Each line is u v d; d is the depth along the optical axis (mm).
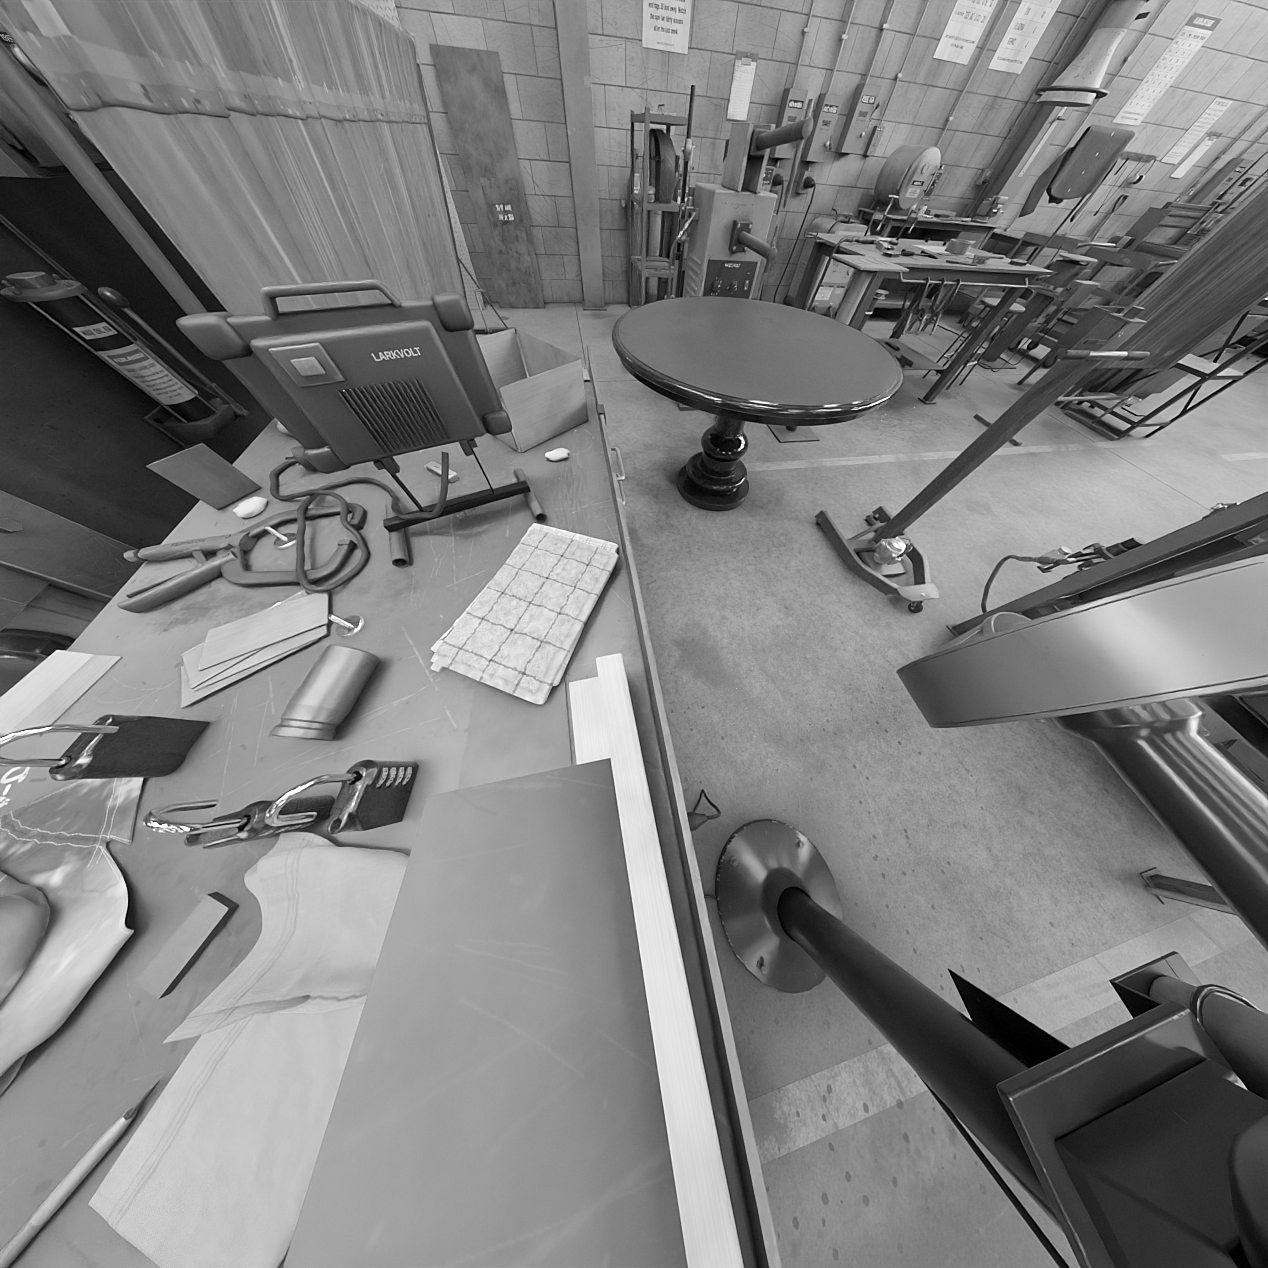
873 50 2571
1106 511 1966
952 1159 647
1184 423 2806
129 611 331
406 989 153
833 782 1031
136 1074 181
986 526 1808
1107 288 4608
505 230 2982
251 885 217
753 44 2454
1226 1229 172
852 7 2374
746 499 1810
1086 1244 200
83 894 217
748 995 761
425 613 362
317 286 233
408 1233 120
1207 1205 181
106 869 225
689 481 1787
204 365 1079
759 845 891
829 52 2544
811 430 2275
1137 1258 187
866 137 2971
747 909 808
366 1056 138
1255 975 826
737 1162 177
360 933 207
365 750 282
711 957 189
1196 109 3179
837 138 2946
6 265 710
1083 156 2489
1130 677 161
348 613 356
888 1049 725
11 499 538
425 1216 123
